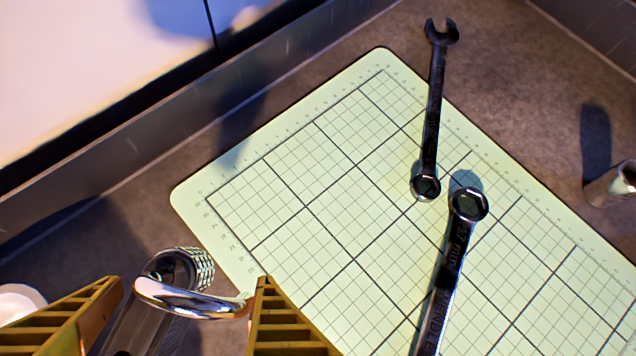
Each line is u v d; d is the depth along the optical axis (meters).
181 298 0.104
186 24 0.260
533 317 0.250
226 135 0.288
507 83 0.329
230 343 0.232
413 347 0.237
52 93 0.228
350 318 0.241
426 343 0.232
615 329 0.252
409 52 0.334
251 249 0.253
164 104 0.239
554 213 0.281
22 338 0.103
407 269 0.256
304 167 0.279
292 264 0.251
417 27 0.346
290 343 0.102
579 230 0.278
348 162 0.284
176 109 0.250
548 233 0.275
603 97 0.332
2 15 0.180
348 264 0.254
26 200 0.217
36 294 0.198
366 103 0.306
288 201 0.268
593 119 0.322
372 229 0.265
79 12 0.204
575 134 0.314
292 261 0.252
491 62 0.337
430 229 0.269
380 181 0.280
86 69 0.232
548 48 0.349
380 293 0.248
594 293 0.260
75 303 0.118
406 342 0.238
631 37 0.323
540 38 0.354
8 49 0.193
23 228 0.233
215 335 0.233
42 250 0.245
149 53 0.256
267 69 0.290
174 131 0.266
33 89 0.218
